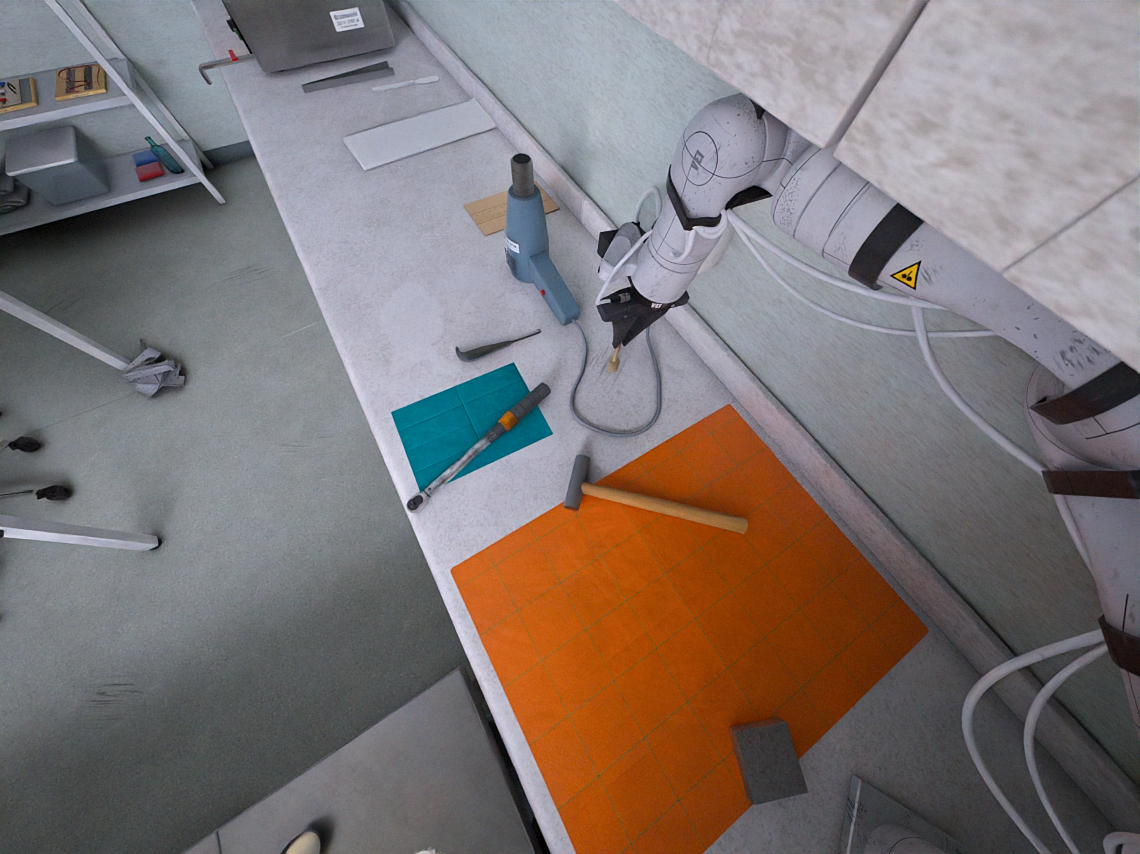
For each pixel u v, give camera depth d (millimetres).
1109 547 228
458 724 471
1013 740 486
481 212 873
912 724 489
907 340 421
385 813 433
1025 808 457
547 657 504
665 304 490
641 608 533
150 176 1965
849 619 538
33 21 1634
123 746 1129
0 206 1820
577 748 464
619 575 551
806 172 263
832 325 488
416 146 964
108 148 2025
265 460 1520
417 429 638
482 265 806
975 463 419
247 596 1311
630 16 534
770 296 548
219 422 1583
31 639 1233
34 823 1052
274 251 2010
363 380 675
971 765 473
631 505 582
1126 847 228
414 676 1231
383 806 436
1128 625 216
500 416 654
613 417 663
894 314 420
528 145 919
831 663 514
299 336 1784
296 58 1079
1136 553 219
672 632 522
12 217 1823
